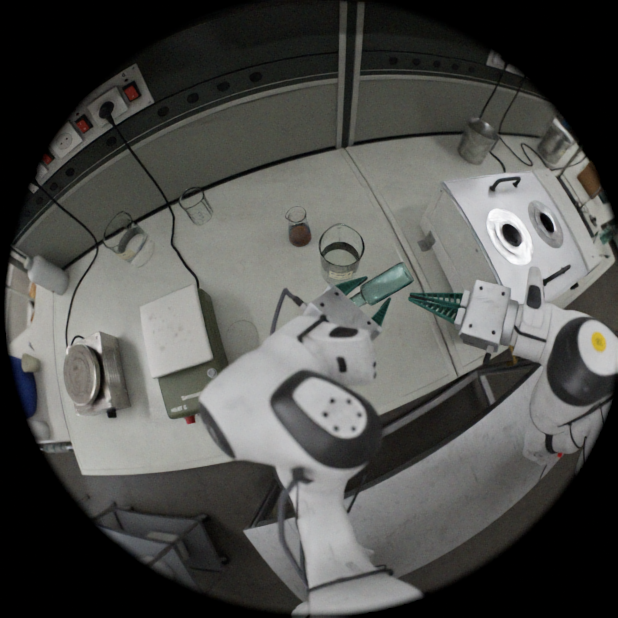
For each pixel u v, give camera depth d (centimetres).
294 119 65.2
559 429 21.7
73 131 33.5
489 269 48.5
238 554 117.6
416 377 62.2
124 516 108.6
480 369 130.0
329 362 32.0
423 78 56.8
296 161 80.2
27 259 50.9
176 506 127.1
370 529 61.9
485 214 51.0
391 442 138.9
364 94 61.6
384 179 77.6
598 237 73.0
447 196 53.5
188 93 44.5
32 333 67.3
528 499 116.5
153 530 107.6
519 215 51.1
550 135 72.3
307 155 81.0
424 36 40.8
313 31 38.1
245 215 75.1
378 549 59.3
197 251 72.5
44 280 59.1
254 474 135.4
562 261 47.9
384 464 135.4
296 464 22.7
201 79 42.4
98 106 32.6
